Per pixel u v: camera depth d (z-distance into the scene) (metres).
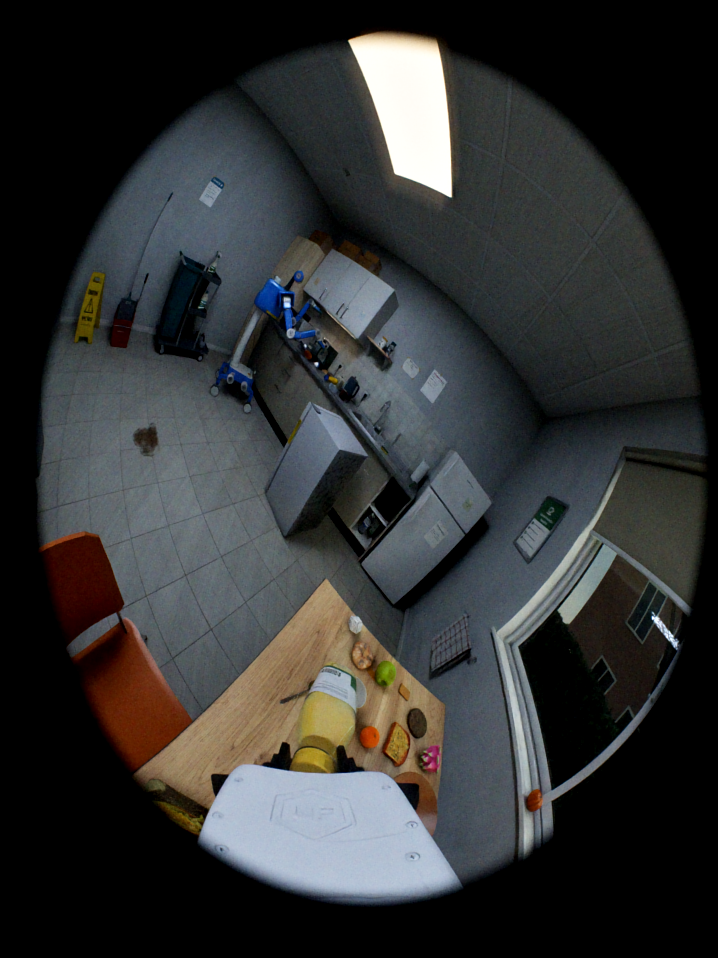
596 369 0.740
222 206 0.975
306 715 0.133
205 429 1.495
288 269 2.186
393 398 2.493
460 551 2.114
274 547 1.471
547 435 1.693
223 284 1.784
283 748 0.083
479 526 2.090
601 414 0.848
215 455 1.461
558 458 1.293
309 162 1.140
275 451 2.274
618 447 0.574
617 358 0.483
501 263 1.030
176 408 1.258
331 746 0.108
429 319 2.259
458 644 1.031
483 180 0.532
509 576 1.131
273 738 0.237
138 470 0.706
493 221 0.771
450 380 2.266
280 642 0.438
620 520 0.438
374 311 2.140
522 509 1.476
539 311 1.022
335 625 0.619
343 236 2.468
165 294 1.096
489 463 2.204
